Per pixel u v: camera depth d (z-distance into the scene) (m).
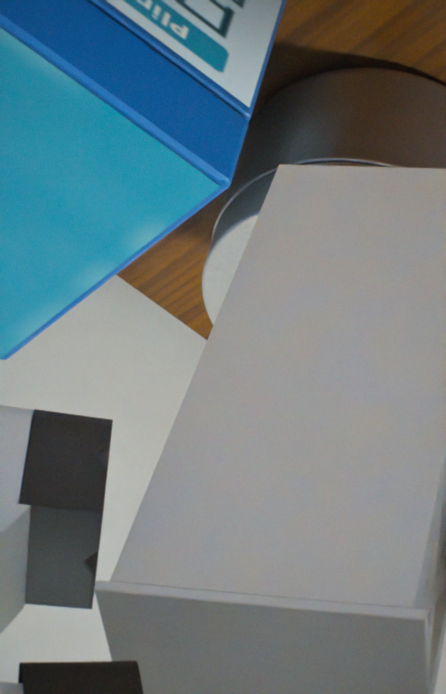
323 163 0.387
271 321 0.210
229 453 0.190
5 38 0.331
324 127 0.397
